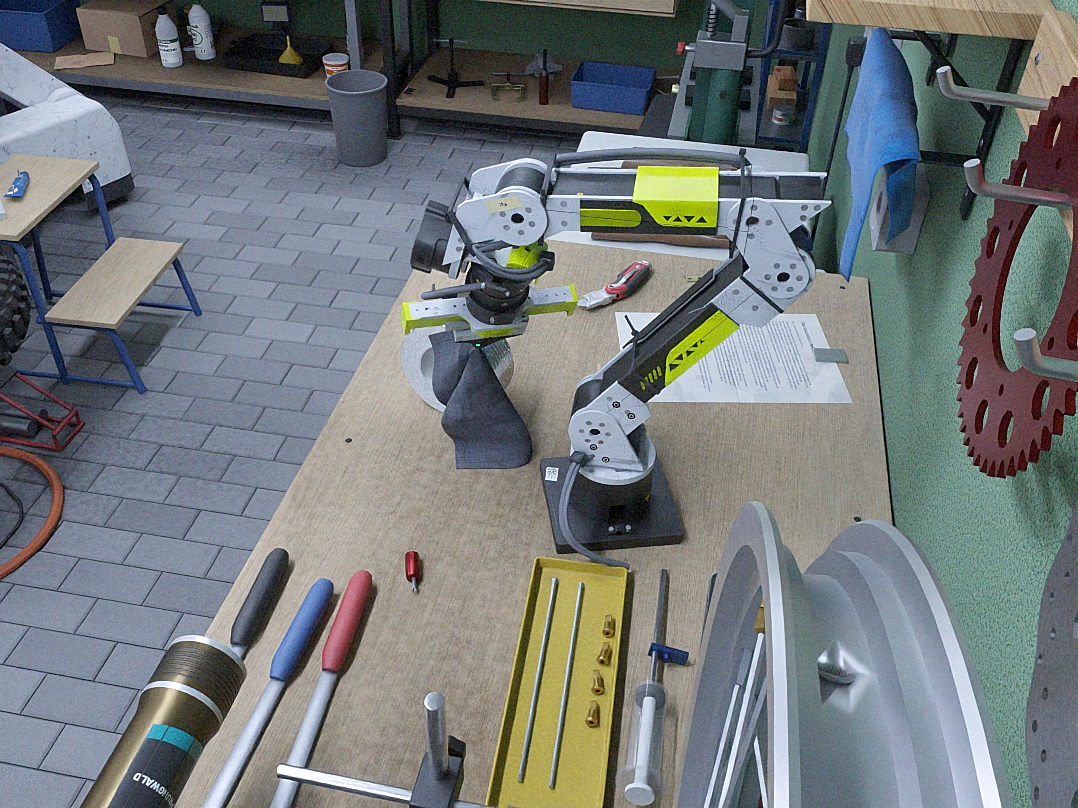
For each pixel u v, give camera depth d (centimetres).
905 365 122.8
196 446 258.3
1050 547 68.9
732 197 88.4
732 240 89.4
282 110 425.6
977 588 83.2
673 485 119.4
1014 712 71.1
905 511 111.9
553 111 389.3
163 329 298.4
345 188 370.7
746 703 44.2
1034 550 71.8
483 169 95.9
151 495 244.2
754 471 121.6
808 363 138.9
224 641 100.5
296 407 271.4
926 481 104.7
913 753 25.2
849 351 141.3
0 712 196.7
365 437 125.0
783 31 286.1
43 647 208.8
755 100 237.1
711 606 55.2
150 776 70.5
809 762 24.6
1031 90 80.3
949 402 100.2
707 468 121.8
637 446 108.8
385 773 89.6
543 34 432.6
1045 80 77.1
